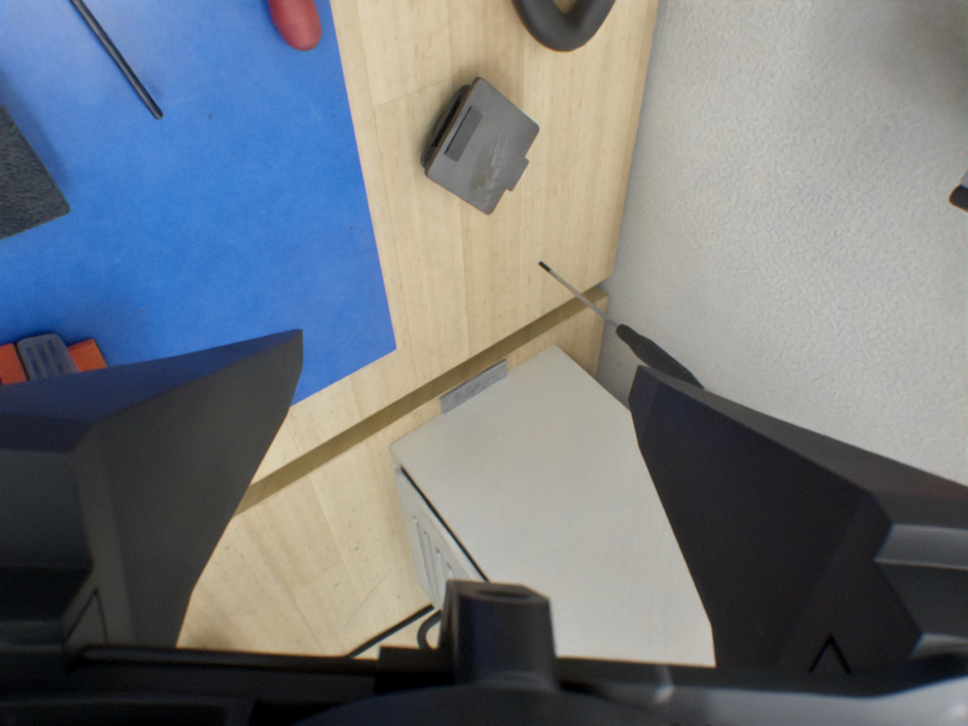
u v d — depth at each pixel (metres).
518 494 0.447
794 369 0.428
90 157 0.243
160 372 0.103
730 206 0.408
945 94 0.289
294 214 0.309
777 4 0.328
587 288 0.516
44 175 0.226
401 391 0.446
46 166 0.236
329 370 0.387
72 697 0.078
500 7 0.314
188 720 0.080
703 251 0.443
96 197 0.252
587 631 0.390
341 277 0.350
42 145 0.231
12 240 0.243
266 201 0.297
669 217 0.454
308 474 0.438
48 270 0.257
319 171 0.304
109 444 0.083
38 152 0.232
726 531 0.120
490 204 0.345
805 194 0.364
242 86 0.261
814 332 0.402
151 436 0.092
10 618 0.076
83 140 0.238
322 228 0.324
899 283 0.344
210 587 0.446
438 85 0.319
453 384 0.484
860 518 0.090
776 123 0.358
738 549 0.116
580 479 0.455
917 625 0.078
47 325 0.270
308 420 0.405
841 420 0.417
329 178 0.309
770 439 0.109
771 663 0.107
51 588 0.080
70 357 0.269
